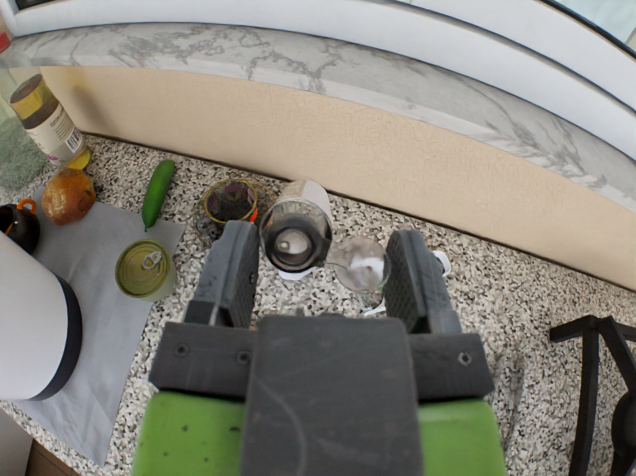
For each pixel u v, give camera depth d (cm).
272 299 39.1
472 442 6.0
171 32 32.1
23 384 22.6
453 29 26.4
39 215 41.5
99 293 36.9
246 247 11.7
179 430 5.9
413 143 35.3
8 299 20.6
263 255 41.7
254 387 5.1
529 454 30.4
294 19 30.5
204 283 10.0
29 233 36.3
